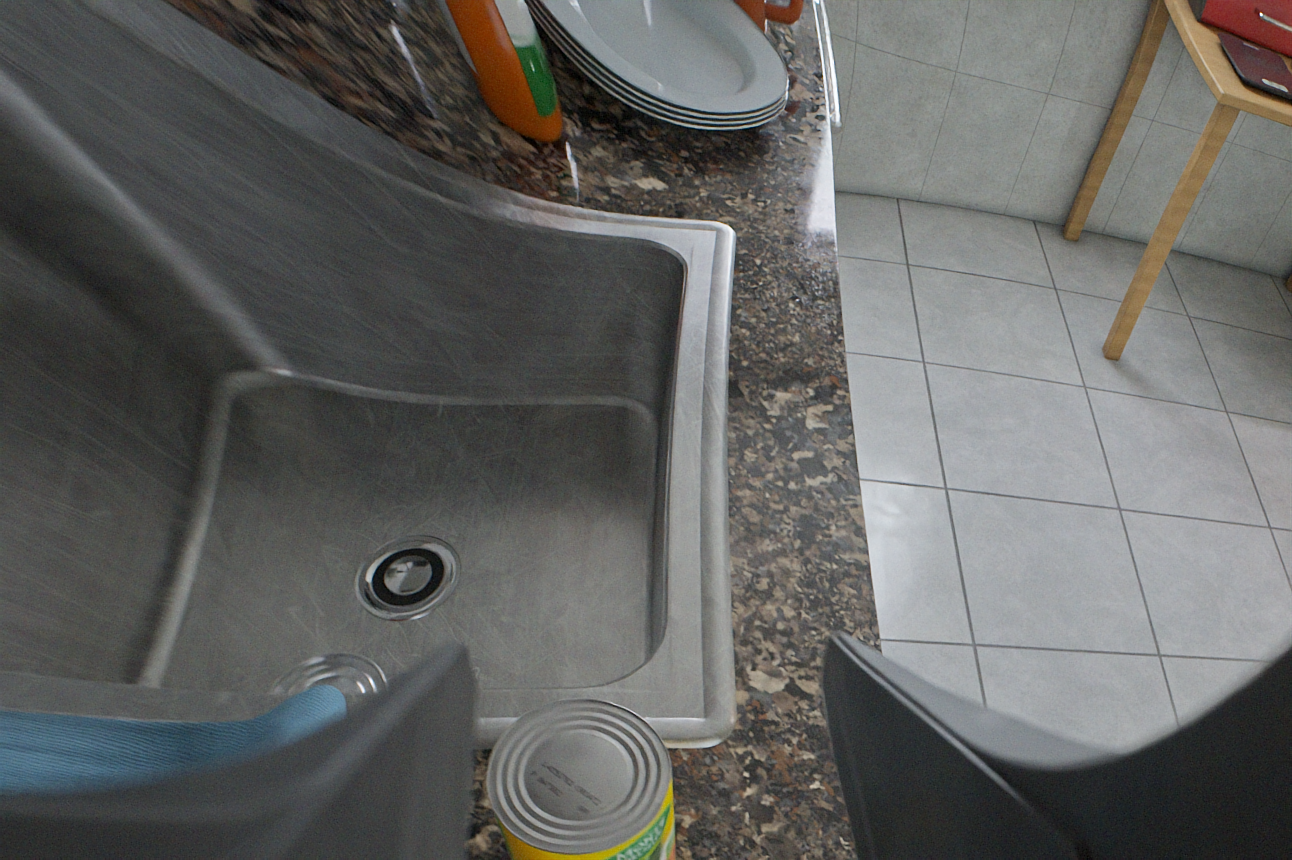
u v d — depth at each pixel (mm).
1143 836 64
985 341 2218
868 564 625
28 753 401
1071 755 88
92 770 405
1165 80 2202
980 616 1832
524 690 503
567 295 722
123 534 604
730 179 778
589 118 752
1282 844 50
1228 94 1698
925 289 2241
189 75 618
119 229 663
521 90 689
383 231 659
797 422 661
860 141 2218
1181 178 1932
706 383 646
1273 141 2408
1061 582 1945
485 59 679
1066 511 2044
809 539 618
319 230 660
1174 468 2235
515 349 750
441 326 714
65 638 560
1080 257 2537
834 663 140
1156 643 1962
